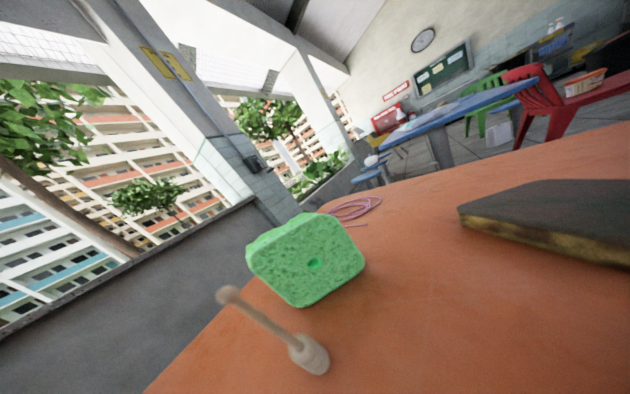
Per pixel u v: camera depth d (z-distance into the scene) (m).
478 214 0.129
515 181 0.175
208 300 0.940
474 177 0.221
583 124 1.237
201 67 2.078
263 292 0.211
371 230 0.223
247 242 1.198
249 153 1.272
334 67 3.466
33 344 0.549
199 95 1.089
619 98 1.328
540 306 0.083
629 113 1.097
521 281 0.096
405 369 0.086
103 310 0.668
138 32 0.911
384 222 0.226
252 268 0.127
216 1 1.402
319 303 0.152
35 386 0.536
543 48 2.575
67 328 0.601
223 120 1.180
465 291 0.105
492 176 0.203
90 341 0.630
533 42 2.843
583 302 0.078
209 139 1.060
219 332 0.181
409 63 3.679
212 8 1.392
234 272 1.082
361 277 0.156
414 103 4.087
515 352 0.074
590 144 0.172
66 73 1.375
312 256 0.140
